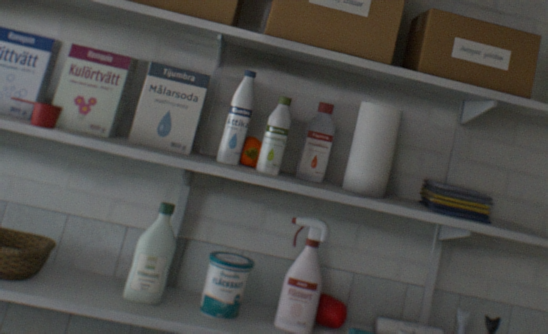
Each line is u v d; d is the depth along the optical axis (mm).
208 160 1586
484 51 1655
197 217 1729
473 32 1659
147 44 1778
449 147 1865
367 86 1855
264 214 1757
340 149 1816
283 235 1756
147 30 1784
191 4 1559
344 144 1819
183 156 1545
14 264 1440
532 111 1724
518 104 1629
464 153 1869
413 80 1627
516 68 1662
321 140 1658
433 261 1786
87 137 1475
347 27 1609
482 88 1621
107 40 1764
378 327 1632
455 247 1823
